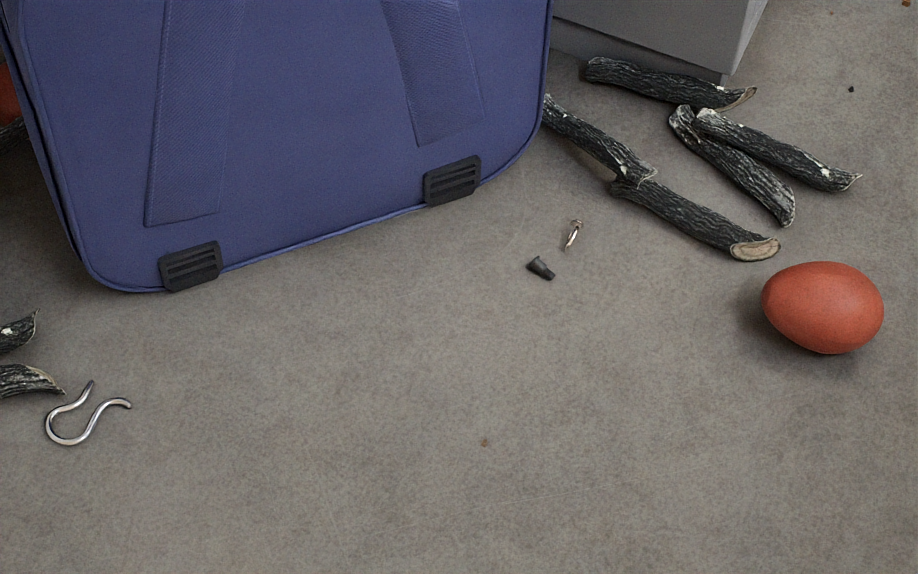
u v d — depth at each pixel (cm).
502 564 105.8
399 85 106.5
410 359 113.3
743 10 115.4
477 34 105.9
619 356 113.7
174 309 114.8
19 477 108.1
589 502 108.1
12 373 109.5
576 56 126.8
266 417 110.8
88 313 114.5
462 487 108.5
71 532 106.2
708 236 117.4
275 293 115.7
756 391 112.6
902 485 109.2
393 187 115.8
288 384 112.1
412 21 101.5
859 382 113.1
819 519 107.8
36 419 110.3
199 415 110.7
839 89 126.0
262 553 105.8
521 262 117.4
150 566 105.2
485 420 111.0
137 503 107.4
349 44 101.3
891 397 112.6
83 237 107.3
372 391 111.9
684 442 110.5
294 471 108.8
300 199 112.4
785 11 129.8
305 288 115.9
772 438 110.8
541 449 110.0
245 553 105.8
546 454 109.8
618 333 114.7
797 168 119.6
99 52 94.1
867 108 125.1
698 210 117.8
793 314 110.3
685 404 112.0
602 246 118.3
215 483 108.2
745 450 110.3
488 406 111.6
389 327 114.5
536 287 116.4
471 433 110.5
